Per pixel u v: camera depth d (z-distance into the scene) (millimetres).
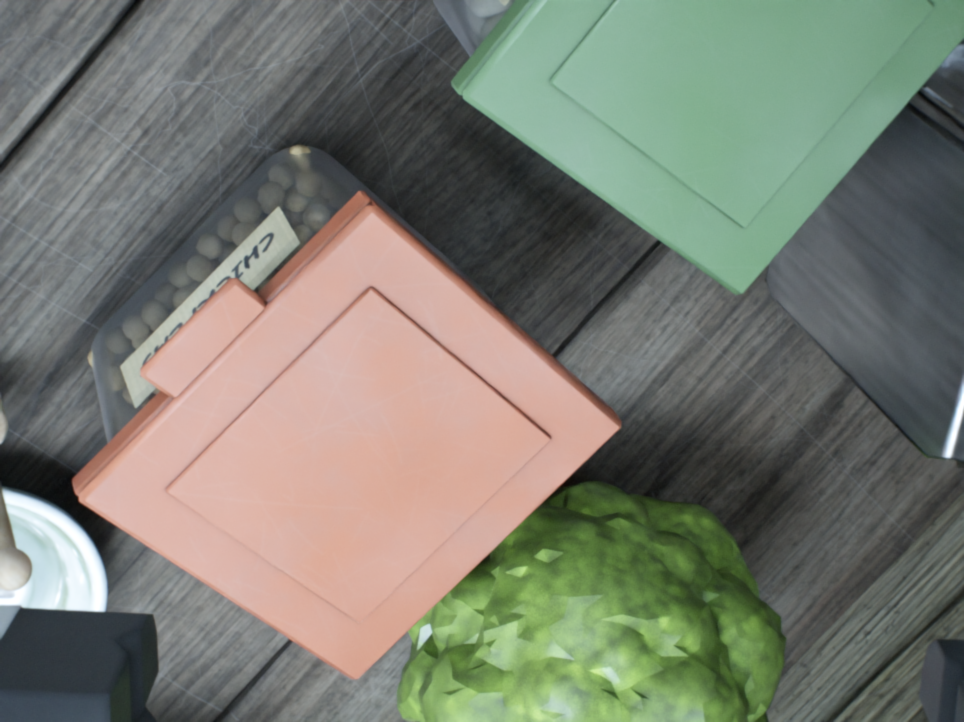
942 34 585
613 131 564
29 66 591
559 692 638
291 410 574
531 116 553
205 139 622
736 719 651
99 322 642
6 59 587
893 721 818
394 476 598
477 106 547
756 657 667
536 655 645
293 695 750
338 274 558
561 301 698
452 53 635
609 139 565
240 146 627
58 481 667
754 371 744
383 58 628
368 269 560
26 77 592
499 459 608
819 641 876
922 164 617
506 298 690
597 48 547
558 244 686
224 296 551
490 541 626
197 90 613
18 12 581
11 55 587
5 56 587
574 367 715
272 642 733
